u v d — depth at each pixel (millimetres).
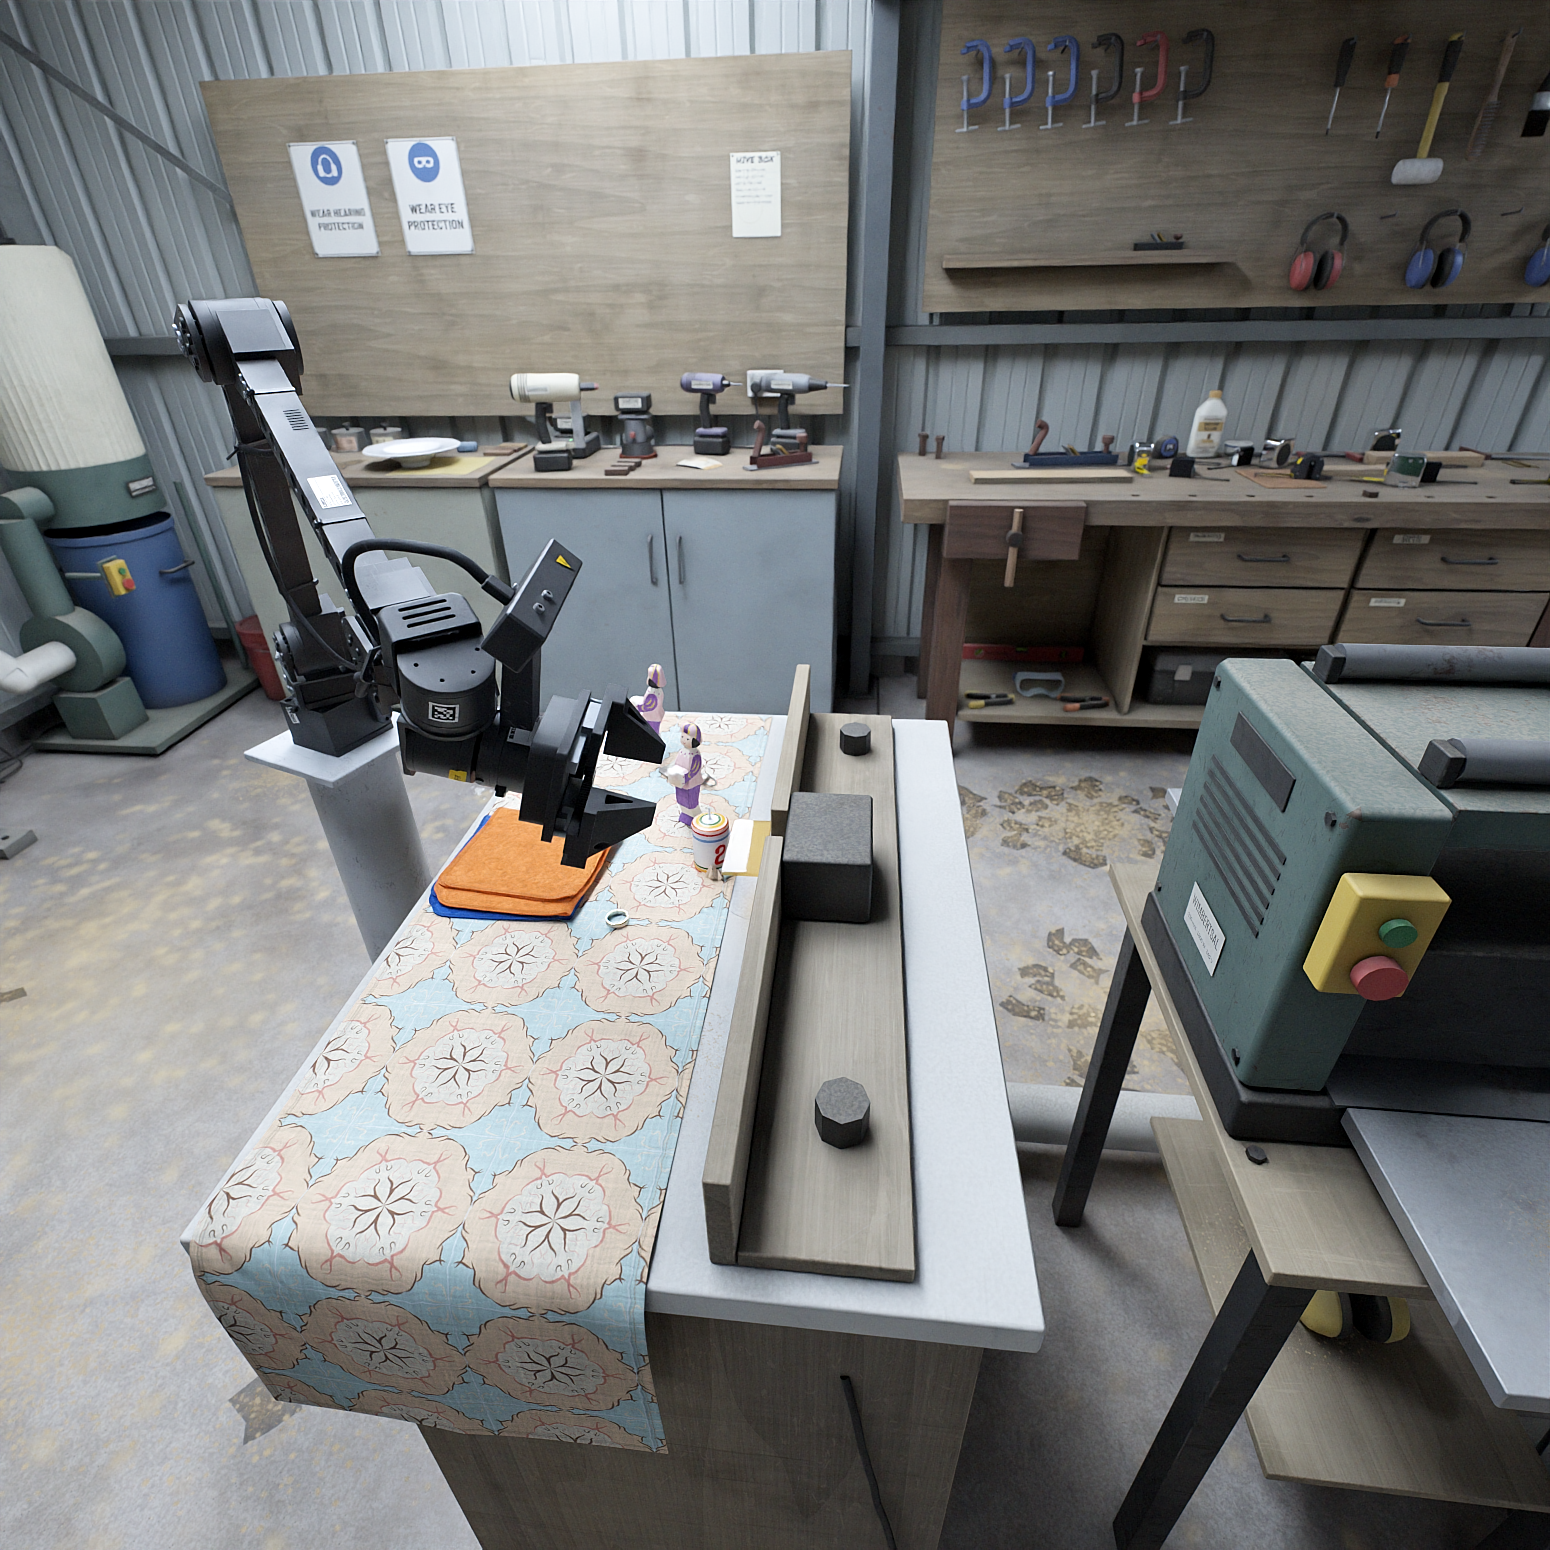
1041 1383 1248
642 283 2683
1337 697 752
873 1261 533
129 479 2811
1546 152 2273
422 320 2810
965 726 3005
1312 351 2654
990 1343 524
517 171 2563
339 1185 595
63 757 2938
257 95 2534
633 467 2575
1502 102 2230
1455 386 2661
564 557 555
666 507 2548
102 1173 1570
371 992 759
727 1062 577
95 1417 1233
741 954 794
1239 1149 764
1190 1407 882
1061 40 2219
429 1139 629
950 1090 660
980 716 2688
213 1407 1242
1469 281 2437
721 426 2962
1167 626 2471
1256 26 2205
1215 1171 1239
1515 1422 967
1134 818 2494
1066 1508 1123
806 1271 541
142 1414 1236
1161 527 2369
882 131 2324
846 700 3201
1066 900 2182
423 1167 608
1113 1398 1230
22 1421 1231
